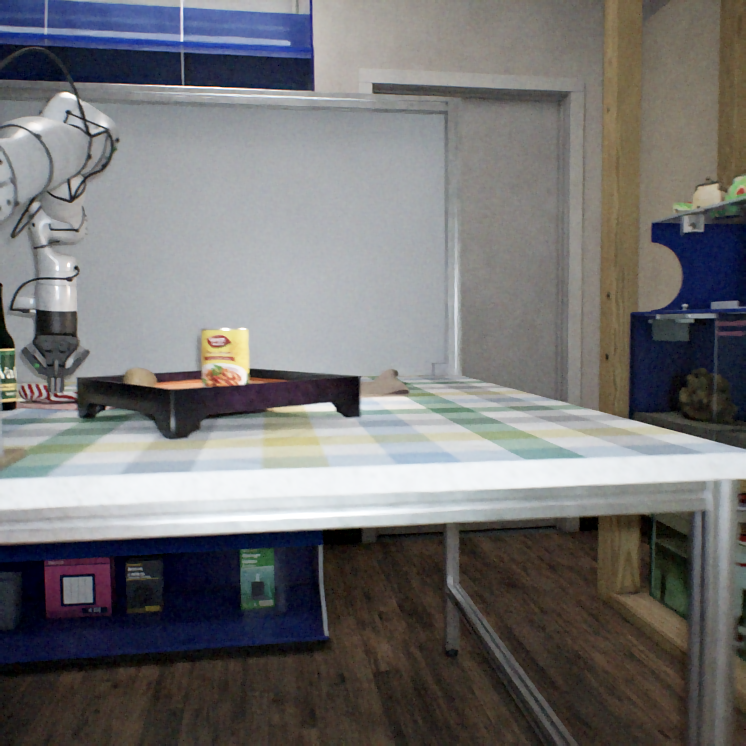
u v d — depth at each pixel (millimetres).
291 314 2025
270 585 2359
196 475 733
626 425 1040
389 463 770
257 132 1982
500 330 3329
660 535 3147
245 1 2994
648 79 3185
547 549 3097
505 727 1735
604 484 798
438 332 2088
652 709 1810
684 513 2970
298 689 1923
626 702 1844
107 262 1947
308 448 868
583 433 968
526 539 3243
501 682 1952
